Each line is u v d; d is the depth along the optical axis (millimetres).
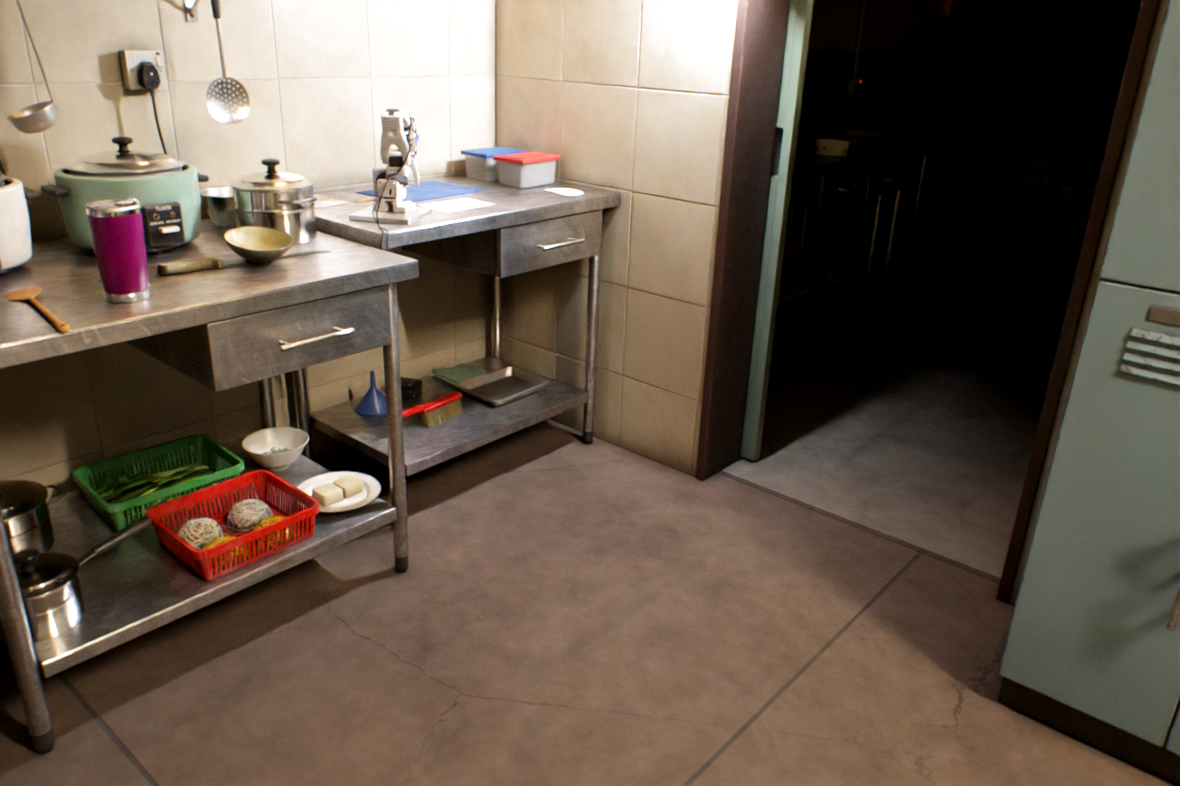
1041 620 1793
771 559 2425
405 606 2175
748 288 2714
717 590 2282
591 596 2239
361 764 1709
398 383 2111
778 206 2649
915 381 3722
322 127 2544
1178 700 1664
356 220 2241
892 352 4056
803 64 2504
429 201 2516
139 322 1580
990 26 6178
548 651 2037
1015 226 6019
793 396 3522
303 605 2165
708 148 2506
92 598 1834
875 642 2107
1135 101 1819
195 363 1770
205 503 2100
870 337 4248
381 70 2639
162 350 1860
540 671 1973
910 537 2556
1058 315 4700
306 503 2087
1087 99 7049
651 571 2351
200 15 2210
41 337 1466
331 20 2477
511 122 2979
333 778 1676
